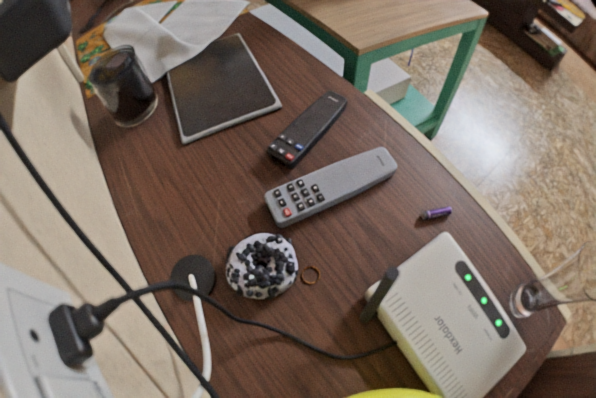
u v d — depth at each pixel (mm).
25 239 155
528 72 1347
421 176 422
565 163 1067
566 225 936
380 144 448
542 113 1202
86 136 458
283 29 1084
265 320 348
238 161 444
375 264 371
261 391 310
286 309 353
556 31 1656
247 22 611
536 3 1125
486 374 271
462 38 707
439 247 344
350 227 394
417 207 401
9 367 75
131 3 744
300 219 396
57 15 150
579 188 1006
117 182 441
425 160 433
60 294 154
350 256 377
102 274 257
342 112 471
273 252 352
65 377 109
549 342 298
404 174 424
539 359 290
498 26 1490
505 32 1473
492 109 1204
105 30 664
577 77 1376
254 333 341
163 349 282
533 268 351
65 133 348
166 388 225
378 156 415
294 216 384
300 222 400
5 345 80
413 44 575
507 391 280
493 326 295
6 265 112
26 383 79
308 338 337
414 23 552
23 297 114
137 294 142
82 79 568
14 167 176
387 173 406
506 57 1398
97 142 482
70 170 310
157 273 376
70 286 186
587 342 712
